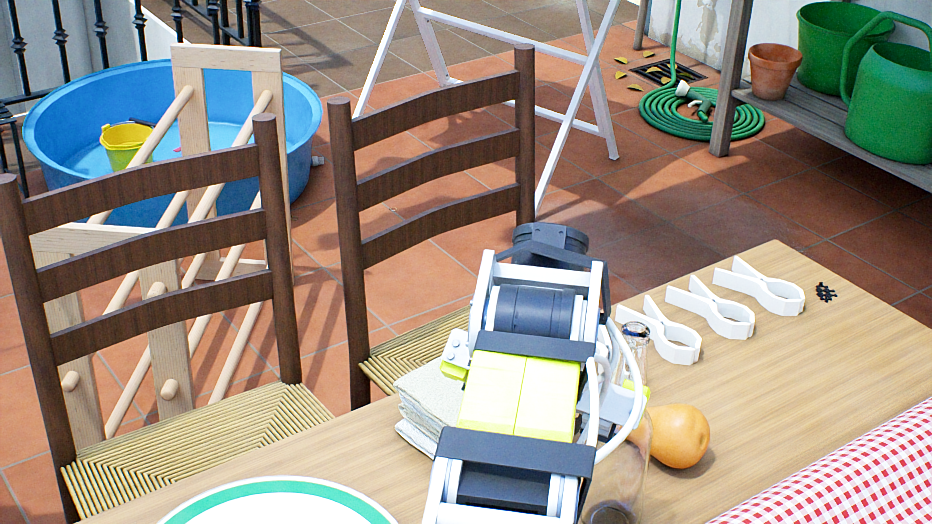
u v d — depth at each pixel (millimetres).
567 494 621
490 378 698
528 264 839
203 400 2478
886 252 3075
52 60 5079
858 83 3073
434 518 609
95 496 1596
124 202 1576
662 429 1219
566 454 633
